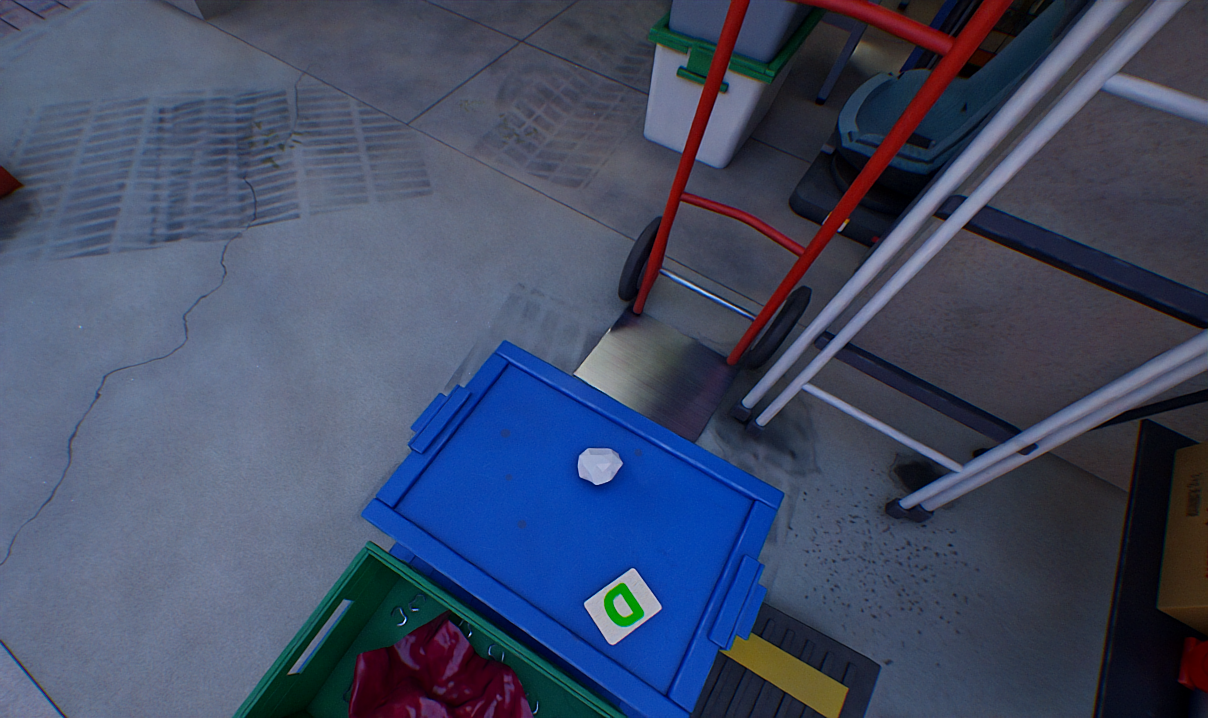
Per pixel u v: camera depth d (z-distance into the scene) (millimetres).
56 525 855
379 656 567
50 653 766
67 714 730
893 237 625
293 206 1221
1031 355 842
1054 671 784
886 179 1079
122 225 1179
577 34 1601
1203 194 585
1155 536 619
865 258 1117
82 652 767
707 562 457
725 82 1125
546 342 1052
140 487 889
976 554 866
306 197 1236
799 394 1006
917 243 815
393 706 513
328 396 981
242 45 1536
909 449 956
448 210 1226
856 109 1098
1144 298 523
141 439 931
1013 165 500
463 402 512
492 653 617
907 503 842
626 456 503
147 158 1290
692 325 1080
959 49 471
